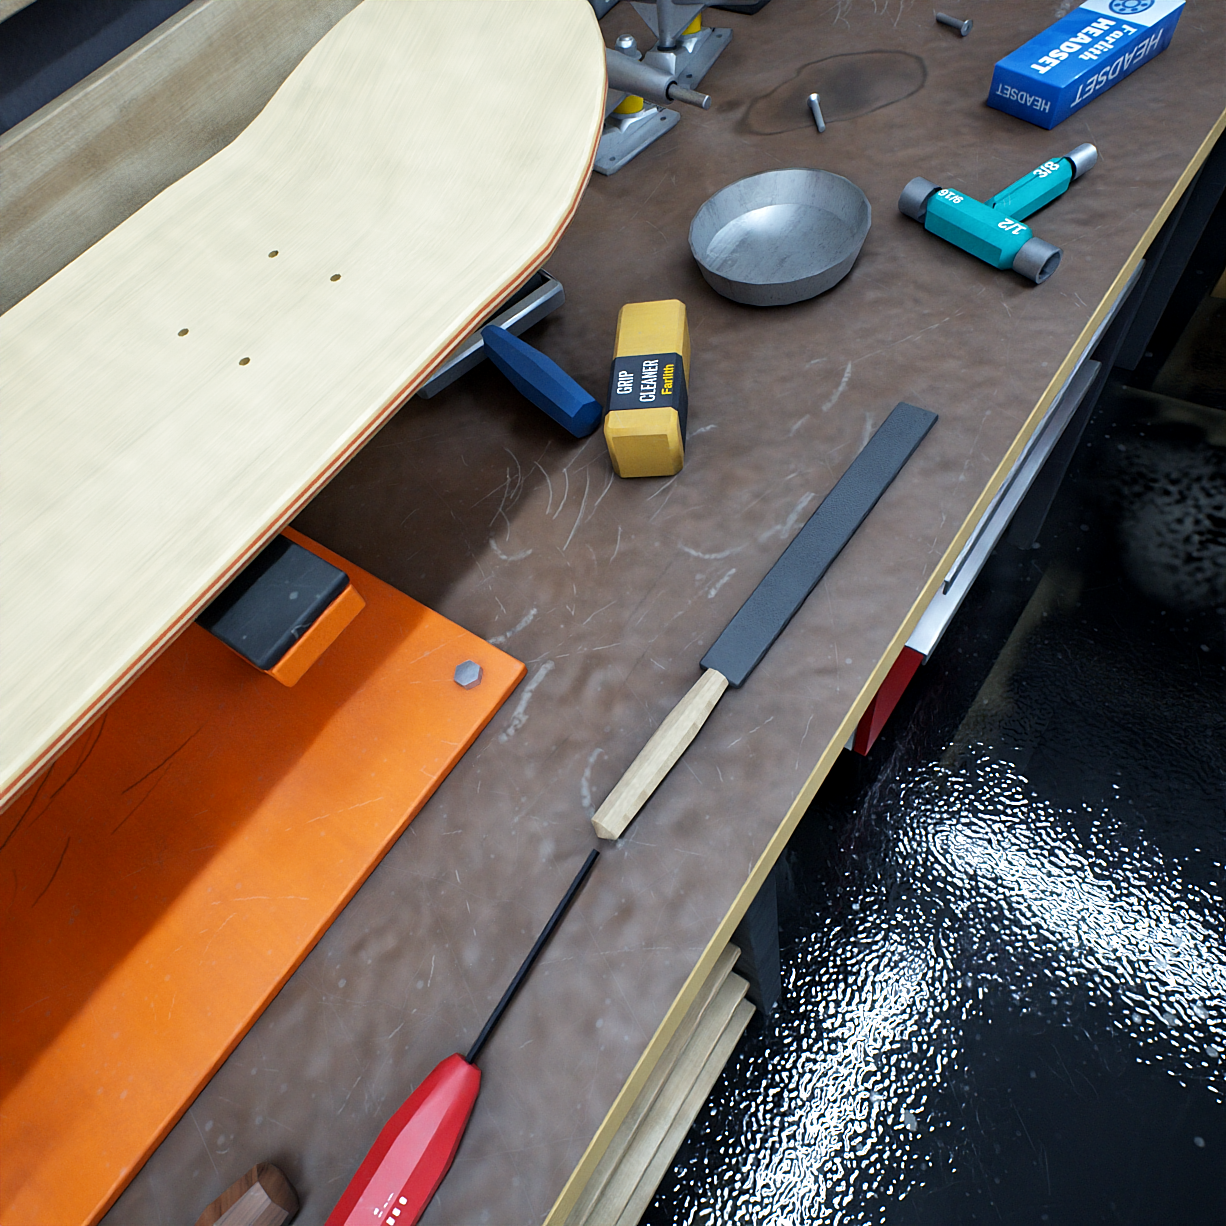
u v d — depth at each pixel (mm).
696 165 589
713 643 395
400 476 491
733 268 515
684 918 335
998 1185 991
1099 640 1294
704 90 635
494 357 495
